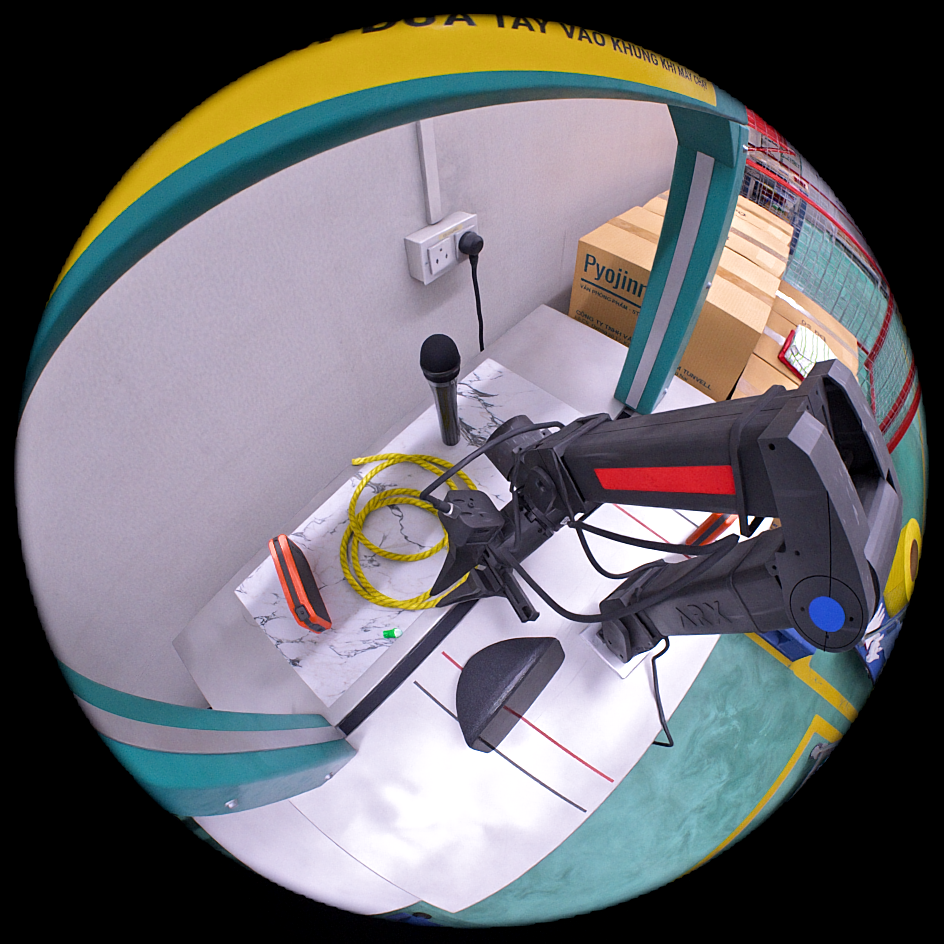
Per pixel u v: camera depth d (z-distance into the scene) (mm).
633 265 693
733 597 211
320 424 634
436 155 468
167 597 531
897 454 1409
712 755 916
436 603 497
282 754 263
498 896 711
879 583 103
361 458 612
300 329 497
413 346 703
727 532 532
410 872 318
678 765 920
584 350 722
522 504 415
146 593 487
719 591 223
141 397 357
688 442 193
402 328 653
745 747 903
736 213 887
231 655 470
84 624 378
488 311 815
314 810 364
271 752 251
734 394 824
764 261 735
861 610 105
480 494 395
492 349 730
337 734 405
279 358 498
